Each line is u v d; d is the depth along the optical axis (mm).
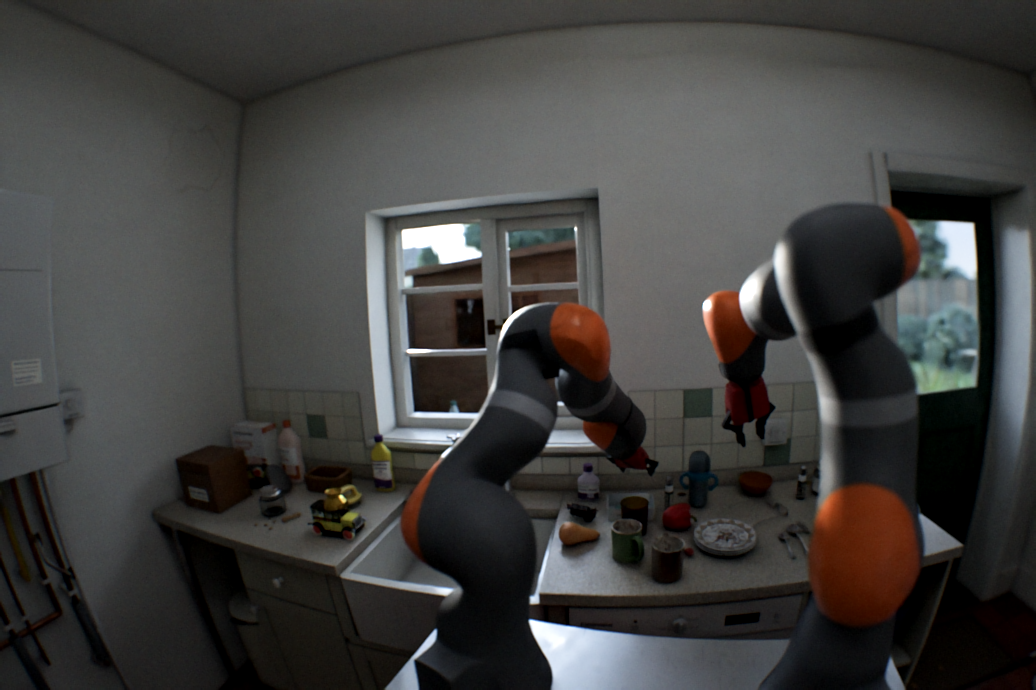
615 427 1076
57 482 748
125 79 962
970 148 1218
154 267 1214
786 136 1336
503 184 1475
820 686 430
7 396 508
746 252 1383
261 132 1600
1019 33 888
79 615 644
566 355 823
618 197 1428
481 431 702
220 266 1561
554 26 1397
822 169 1326
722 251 1394
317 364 1614
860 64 1269
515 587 577
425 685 565
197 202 1410
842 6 1109
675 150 1393
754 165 1360
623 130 1411
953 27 1026
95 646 652
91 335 943
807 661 462
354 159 1544
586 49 1407
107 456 958
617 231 1435
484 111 1468
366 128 1531
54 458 618
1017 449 1257
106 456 954
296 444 1515
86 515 827
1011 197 1267
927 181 1333
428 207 1584
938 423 1513
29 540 577
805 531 1028
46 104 675
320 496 1411
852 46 1267
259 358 1657
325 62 1441
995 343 1439
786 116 1330
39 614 540
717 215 1388
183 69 1193
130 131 1036
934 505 1540
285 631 1074
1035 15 751
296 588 1038
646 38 1376
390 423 1690
